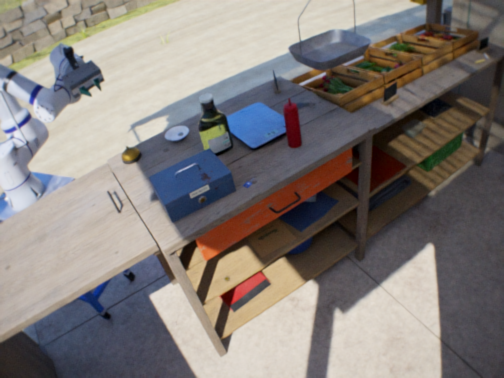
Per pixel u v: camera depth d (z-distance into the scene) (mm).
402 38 2205
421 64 1878
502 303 1789
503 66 1978
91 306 2234
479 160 2480
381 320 1882
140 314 2147
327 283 2098
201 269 1717
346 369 1737
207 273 1696
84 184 1587
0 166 1525
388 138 2147
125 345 2015
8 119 1594
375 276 2072
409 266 2074
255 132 1582
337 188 1933
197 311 1567
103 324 2131
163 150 1657
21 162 1613
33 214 1508
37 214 1503
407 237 2215
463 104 2279
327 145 1496
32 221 1477
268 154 1515
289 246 1728
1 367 1373
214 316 1911
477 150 2433
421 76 1912
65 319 2190
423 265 2060
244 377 1797
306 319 1967
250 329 1980
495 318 1743
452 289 1917
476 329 1729
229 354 1897
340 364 1761
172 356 1933
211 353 1915
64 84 1298
